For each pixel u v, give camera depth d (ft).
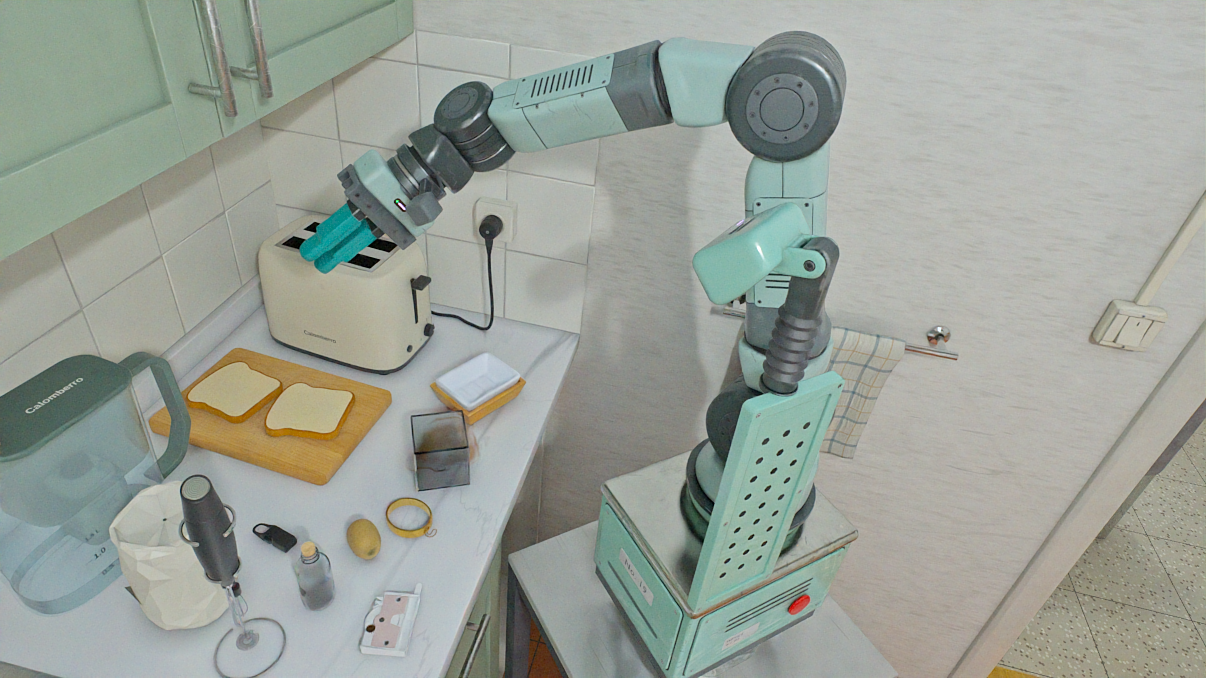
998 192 3.482
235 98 2.228
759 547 2.544
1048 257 3.602
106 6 1.922
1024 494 4.445
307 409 3.622
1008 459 4.328
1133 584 7.004
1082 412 4.041
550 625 3.332
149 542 2.494
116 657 2.662
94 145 1.937
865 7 3.173
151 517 2.590
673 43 2.163
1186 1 2.916
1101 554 7.265
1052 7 3.021
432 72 3.773
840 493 4.778
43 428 2.462
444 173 2.506
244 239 4.249
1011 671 6.143
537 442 3.790
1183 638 6.577
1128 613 6.732
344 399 3.704
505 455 3.637
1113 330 3.637
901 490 4.647
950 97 3.297
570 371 4.715
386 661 2.732
